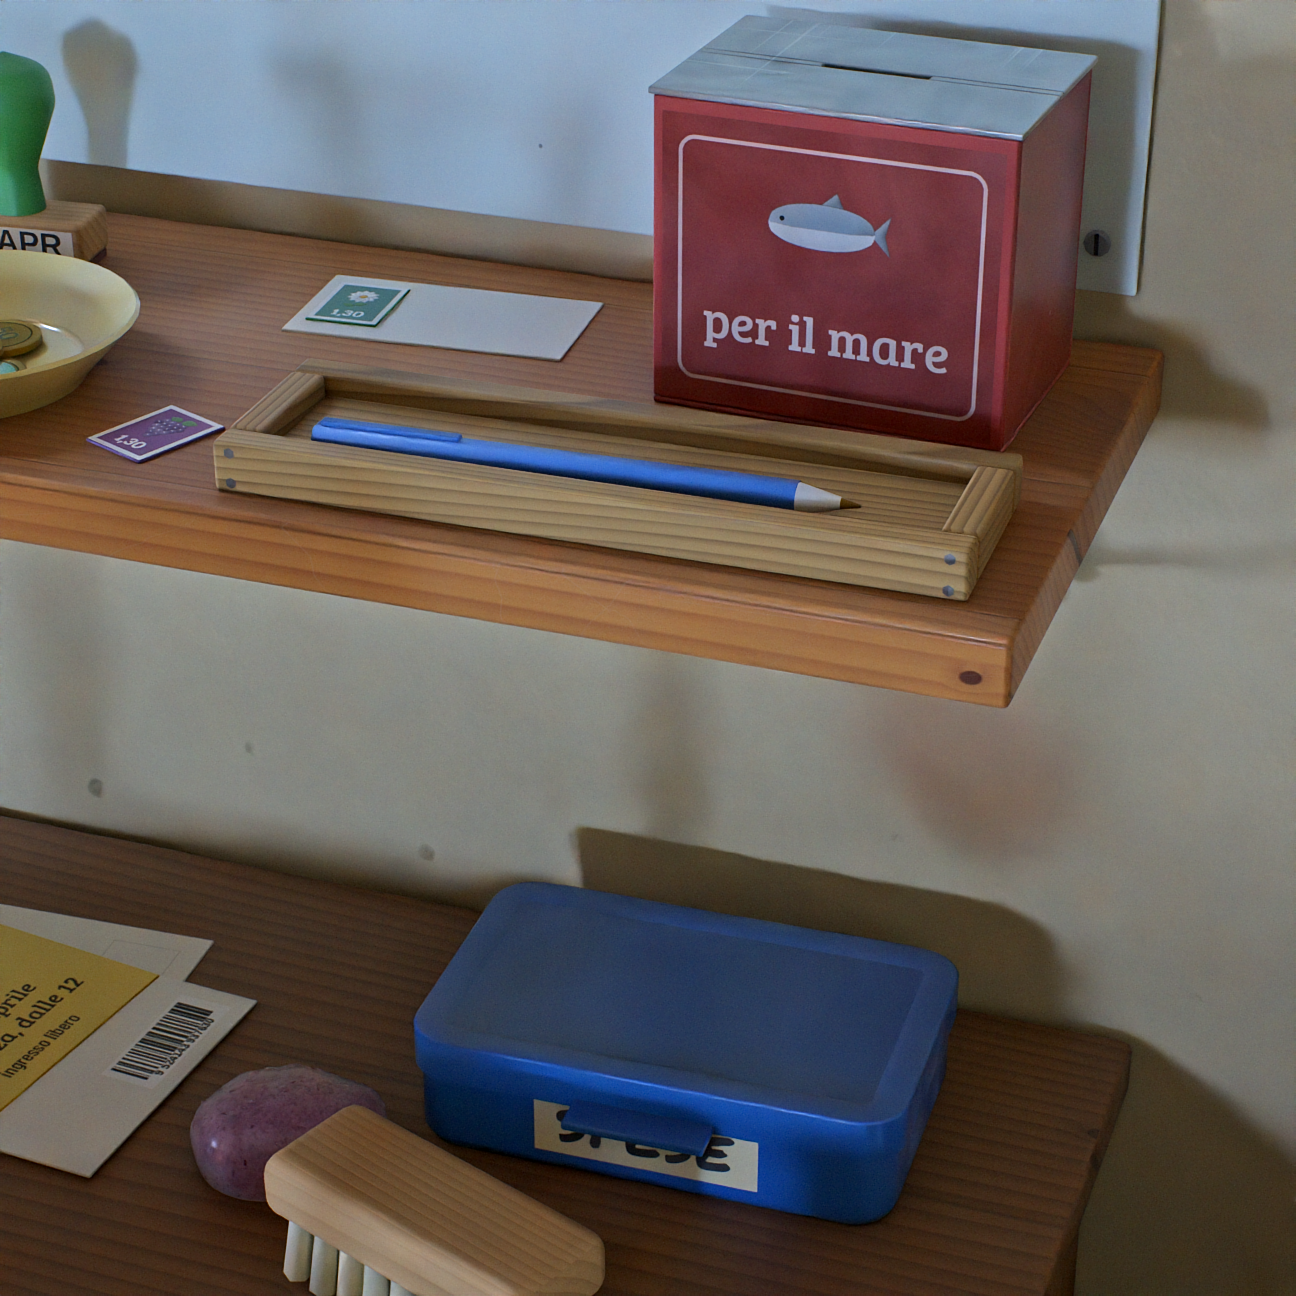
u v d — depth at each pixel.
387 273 0.903
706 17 0.851
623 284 0.895
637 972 0.921
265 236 0.931
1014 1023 0.968
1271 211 0.826
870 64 0.790
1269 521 0.868
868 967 0.924
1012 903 0.958
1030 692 0.920
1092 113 0.825
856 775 0.956
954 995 0.913
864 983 0.916
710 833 0.986
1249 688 0.894
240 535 0.757
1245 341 0.845
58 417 0.807
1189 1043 0.960
